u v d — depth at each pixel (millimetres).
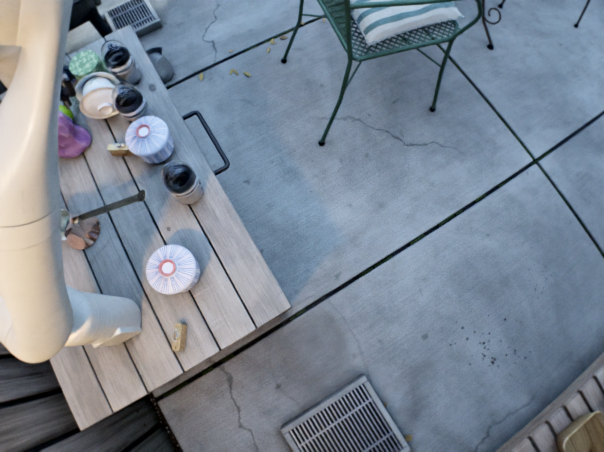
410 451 1136
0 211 264
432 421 1165
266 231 1340
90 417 649
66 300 412
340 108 1498
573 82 1588
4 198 260
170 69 1484
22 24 191
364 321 1256
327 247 1328
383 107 1505
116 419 934
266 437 1142
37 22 195
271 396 1179
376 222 1360
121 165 800
